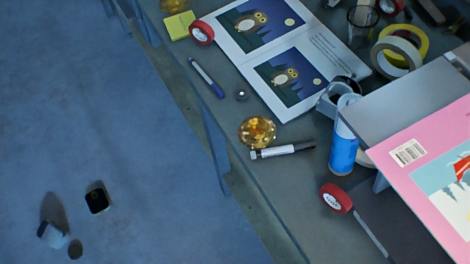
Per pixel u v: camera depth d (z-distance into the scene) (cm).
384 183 91.6
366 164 99.9
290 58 116.3
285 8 125.3
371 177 96.2
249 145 105.6
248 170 103.6
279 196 99.0
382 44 105.1
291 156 103.5
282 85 112.2
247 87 113.9
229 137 107.3
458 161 59.5
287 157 103.4
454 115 62.9
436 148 60.7
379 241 89.6
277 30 121.6
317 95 109.6
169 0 130.6
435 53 114.5
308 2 126.5
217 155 168.4
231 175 180.8
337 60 114.5
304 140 105.2
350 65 113.3
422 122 62.8
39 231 191.7
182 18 126.2
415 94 65.8
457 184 58.0
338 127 86.7
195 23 117.2
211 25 124.4
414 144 61.3
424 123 62.7
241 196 176.1
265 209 172.7
